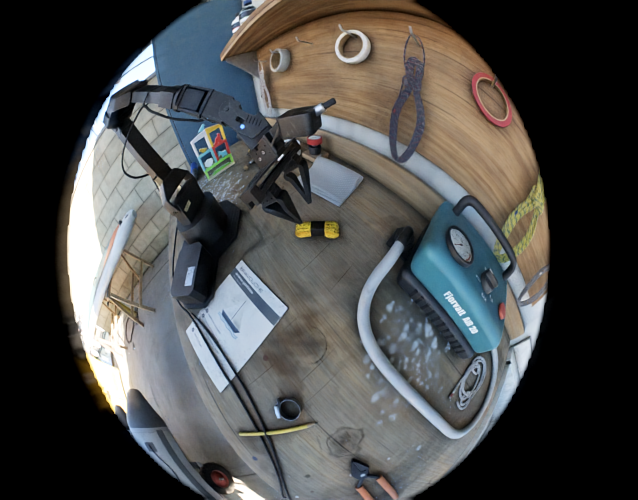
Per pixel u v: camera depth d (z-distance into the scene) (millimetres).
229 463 346
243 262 304
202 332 229
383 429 126
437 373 154
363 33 122
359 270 280
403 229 255
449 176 225
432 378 153
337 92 317
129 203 804
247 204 199
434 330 199
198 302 247
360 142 398
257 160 205
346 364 200
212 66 336
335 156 499
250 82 552
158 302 1117
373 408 153
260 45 295
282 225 350
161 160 180
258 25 125
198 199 290
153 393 527
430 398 132
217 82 431
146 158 141
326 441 130
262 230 348
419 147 246
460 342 140
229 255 320
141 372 605
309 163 487
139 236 1099
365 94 263
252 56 367
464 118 108
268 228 349
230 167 550
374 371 187
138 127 474
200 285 245
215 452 387
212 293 264
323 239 322
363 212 354
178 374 754
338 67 249
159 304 1105
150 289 1202
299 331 234
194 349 210
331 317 241
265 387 186
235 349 216
